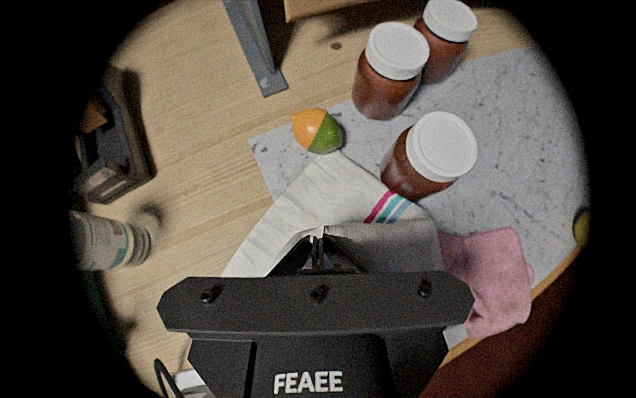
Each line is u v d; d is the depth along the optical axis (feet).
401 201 0.908
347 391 0.223
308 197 1.032
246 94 1.128
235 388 0.257
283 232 0.999
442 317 0.233
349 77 1.180
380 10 1.296
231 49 1.179
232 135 1.081
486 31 1.333
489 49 1.298
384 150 1.108
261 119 1.105
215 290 0.254
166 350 0.878
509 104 1.217
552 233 1.081
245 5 0.923
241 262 0.962
